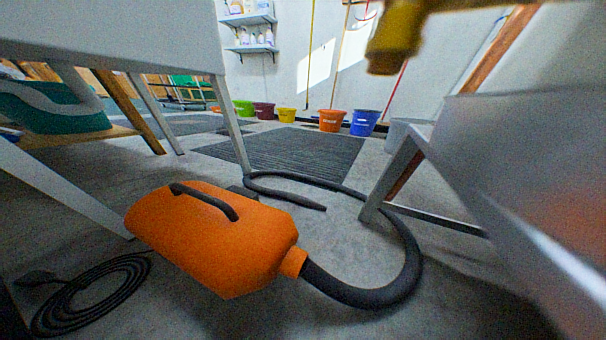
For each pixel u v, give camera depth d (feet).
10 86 1.013
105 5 0.769
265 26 5.831
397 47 0.240
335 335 0.833
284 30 5.660
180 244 0.770
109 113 6.282
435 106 5.224
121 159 2.577
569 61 0.196
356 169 2.851
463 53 4.270
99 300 0.900
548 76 0.215
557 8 0.256
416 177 2.711
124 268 1.052
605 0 0.183
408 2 0.216
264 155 3.131
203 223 0.821
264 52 6.427
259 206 1.018
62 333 0.765
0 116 2.334
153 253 1.173
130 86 12.946
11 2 0.595
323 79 6.136
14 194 1.651
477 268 1.238
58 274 1.005
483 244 1.463
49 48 0.732
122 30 0.844
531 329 0.912
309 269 0.825
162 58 1.030
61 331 0.773
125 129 2.515
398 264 1.224
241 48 6.110
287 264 0.808
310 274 0.816
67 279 0.984
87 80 11.256
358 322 0.888
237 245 0.721
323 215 1.677
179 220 0.845
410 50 0.246
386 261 1.241
